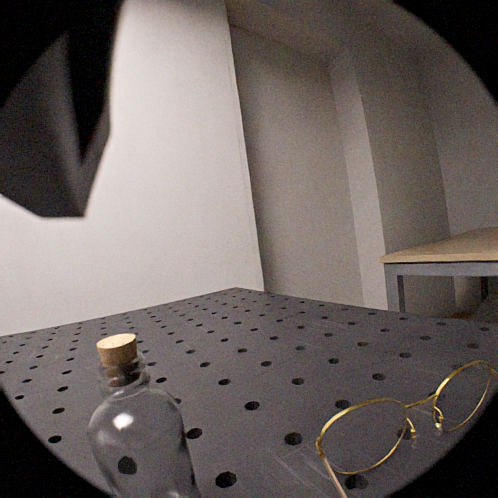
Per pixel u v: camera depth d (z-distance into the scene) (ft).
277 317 1.392
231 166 2.953
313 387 0.686
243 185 3.030
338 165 5.036
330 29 4.357
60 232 1.992
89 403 0.702
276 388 0.709
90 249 2.117
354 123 4.872
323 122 4.880
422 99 6.662
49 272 1.929
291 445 0.482
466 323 0.896
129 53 2.352
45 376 0.896
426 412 0.493
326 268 4.639
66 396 0.743
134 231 2.331
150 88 2.469
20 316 1.781
